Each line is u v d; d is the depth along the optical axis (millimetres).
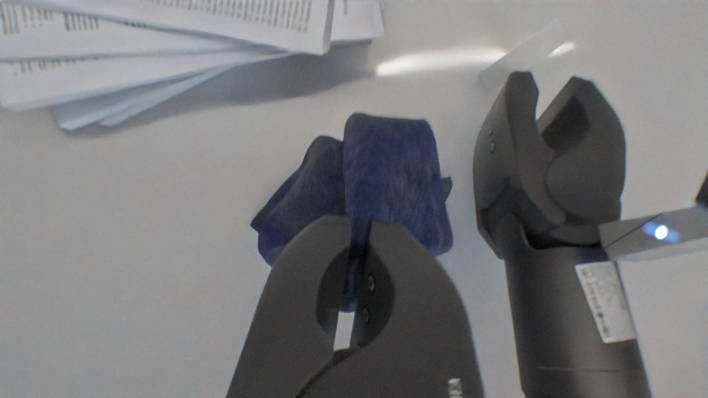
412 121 209
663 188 356
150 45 253
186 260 359
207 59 264
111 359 370
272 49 264
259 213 345
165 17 241
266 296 105
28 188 348
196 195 351
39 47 252
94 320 365
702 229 145
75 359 370
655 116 347
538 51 270
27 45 252
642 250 177
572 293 193
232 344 370
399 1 332
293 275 114
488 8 334
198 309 365
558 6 334
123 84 266
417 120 212
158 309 364
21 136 342
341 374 88
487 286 365
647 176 354
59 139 343
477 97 343
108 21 250
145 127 343
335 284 140
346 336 370
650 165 353
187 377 373
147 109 341
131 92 297
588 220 204
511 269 225
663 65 342
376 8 261
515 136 221
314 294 108
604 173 212
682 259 364
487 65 340
